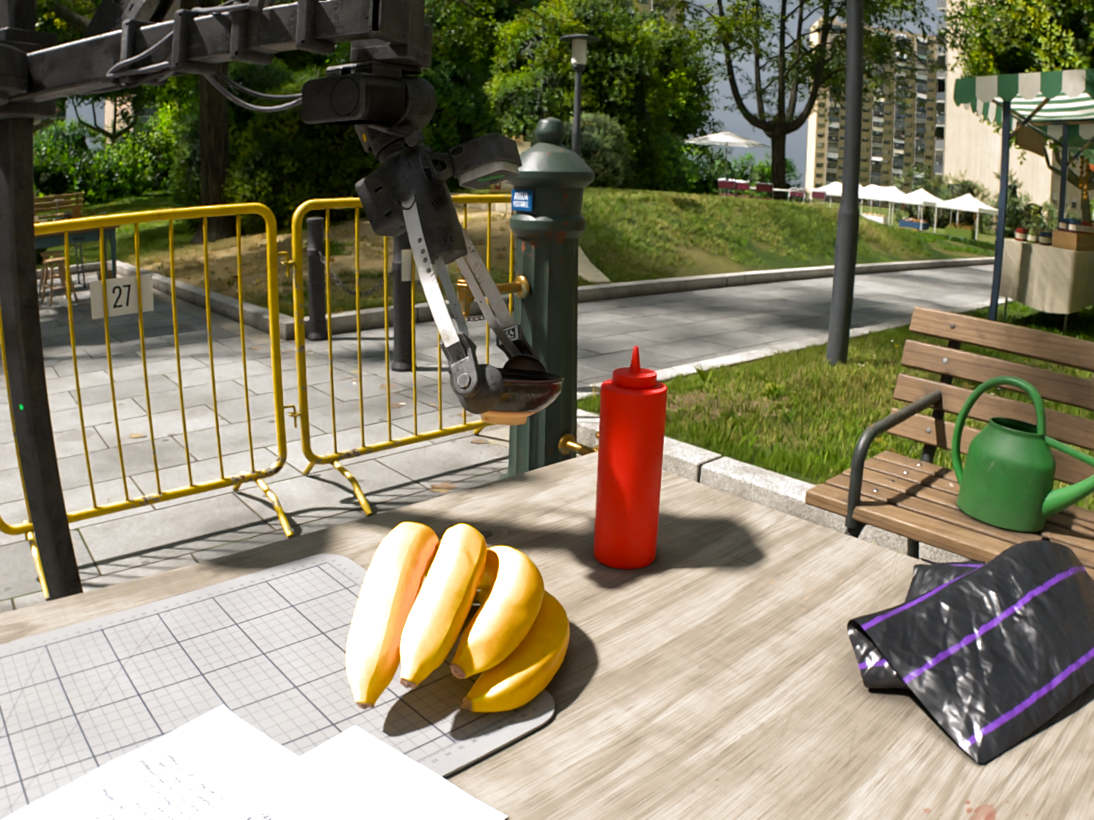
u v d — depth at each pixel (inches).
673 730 18.91
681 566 27.63
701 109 1770.58
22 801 13.74
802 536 30.05
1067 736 17.25
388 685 20.12
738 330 238.53
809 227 462.08
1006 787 15.77
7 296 29.38
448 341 24.25
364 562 27.12
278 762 16.66
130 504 87.80
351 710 18.94
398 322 175.12
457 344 24.16
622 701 20.10
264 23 22.27
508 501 32.84
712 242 383.70
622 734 18.76
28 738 15.74
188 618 22.34
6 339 30.00
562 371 84.58
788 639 22.99
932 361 74.30
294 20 22.04
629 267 323.15
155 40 23.06
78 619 21.60
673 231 373.49
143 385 161.40
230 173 419.82
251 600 23.78
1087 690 19.08
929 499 65.75
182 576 25.09
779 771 17.25
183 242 424.39
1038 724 17.54
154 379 166.49
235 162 433.13
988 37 846.90
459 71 515.08
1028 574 20.79
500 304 28.62
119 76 23.36
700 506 32.81
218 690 19.09
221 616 22.67
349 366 181.44
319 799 15.60
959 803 15.50
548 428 85.57
